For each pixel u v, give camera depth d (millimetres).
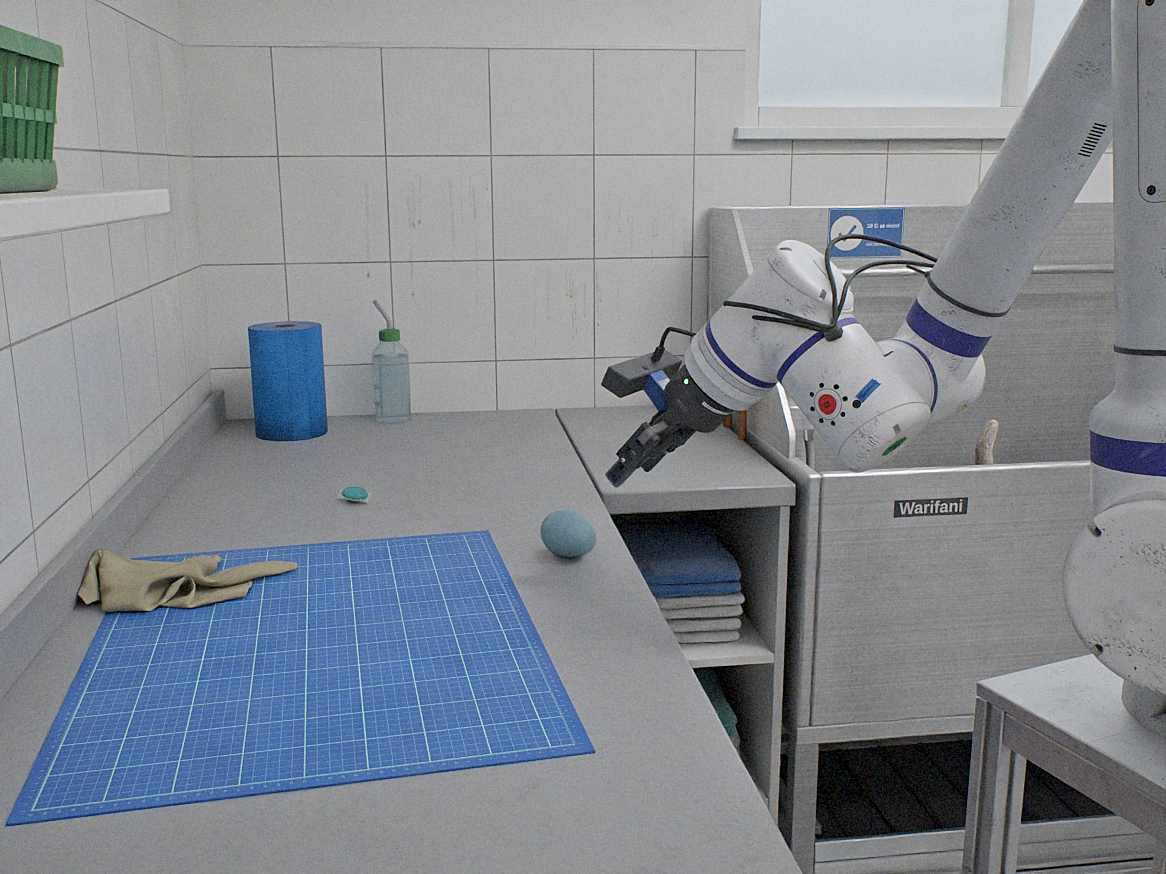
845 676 1770
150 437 1685
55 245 1287
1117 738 1048
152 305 1727
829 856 1987
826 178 2242
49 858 786
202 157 2074
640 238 2219
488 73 2109
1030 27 2288
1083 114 1011
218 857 786
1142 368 864
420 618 1199
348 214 2132
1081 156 1031
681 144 2188
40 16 1265
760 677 1876
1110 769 1018
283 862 780
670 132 2180
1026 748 1114
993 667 1804
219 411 2115
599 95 2146
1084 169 1042
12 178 640
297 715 986
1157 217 835
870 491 1704
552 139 2152
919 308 1155
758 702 1894
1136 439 854
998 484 1731
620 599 1255
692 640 1826
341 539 1465
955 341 1137
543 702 1008
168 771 895
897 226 2253
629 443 1228
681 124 2179
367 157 2113
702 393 1197
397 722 973
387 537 1472
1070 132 1020
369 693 1027
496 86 2116
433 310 2195
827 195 2251
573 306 2231
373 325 2186
